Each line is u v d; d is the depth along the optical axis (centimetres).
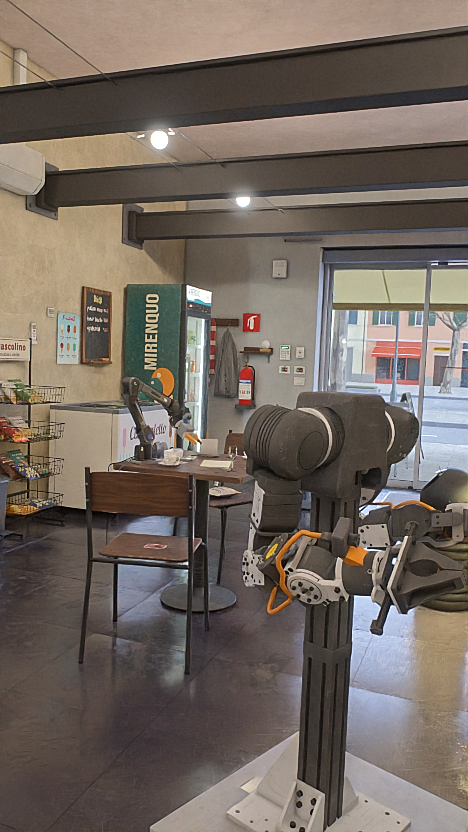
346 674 116.9
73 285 564.7
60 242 543.9
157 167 474.1
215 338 751.0
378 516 126.5
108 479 272.6
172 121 322.3
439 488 354.1
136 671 274.7
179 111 313.4
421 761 219.9
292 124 605.3
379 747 227.0
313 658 115.4
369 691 265.9
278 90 295.9
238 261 739.8
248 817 118.6
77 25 439.3
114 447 516.0
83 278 577.7
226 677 272.7
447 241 660.7
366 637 318.6
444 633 327.4
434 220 541.6
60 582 378.1
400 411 121.3
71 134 347.3
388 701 258.5
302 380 721.5
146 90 318.7
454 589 76.7
